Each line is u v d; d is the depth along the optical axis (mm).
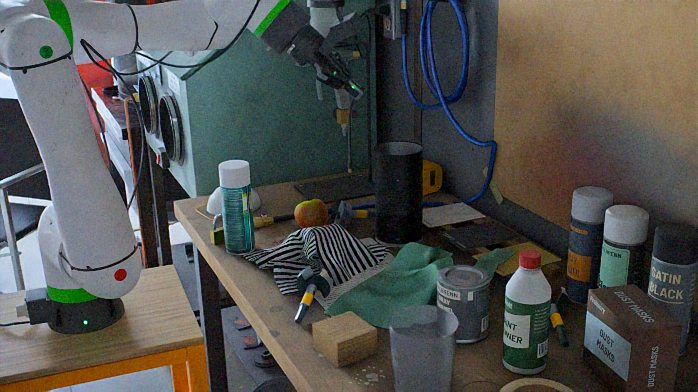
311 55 1566
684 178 1261
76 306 1583
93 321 1597
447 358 1243
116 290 1426
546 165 1582
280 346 1290
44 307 1598
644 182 1343
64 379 1498
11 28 1244
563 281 1483
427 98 1995
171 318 1645
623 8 1320
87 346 1547
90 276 1405
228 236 1621
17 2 1401
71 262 1412
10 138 3224
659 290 1200
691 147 1237
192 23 1585
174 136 2042
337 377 1201
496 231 1662
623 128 1367
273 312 1398
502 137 1706
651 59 1283
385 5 2000
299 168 2111
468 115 1833
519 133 1647
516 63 1616
